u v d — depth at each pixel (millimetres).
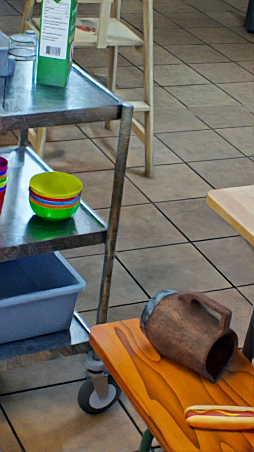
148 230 3354
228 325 1807
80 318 2408
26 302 2250
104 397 2402
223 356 1873
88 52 5067
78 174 3700
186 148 4054
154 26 5651
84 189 3588
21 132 2541
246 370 1902
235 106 4585
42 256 2486
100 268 3084
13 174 2408
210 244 3314
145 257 3181
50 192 2241
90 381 2370
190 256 3224
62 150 3887
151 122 3657
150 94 3610
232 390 1838
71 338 2339
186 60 5136
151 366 1877
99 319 2282
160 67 4982
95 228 2203
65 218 2194
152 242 3280
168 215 3476
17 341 2303
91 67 4856
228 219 1898
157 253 3215
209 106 4543
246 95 4743
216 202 1935
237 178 3836
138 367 1870
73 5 2036
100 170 3758
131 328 1988
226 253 3269
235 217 1882
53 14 2039
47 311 2300
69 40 2064
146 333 1886
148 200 3569
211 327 1812
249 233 1834
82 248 3187
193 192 3675
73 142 3973
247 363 1923
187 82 4819
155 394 1800
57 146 3917
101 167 3783
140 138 3764
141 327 1898
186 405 1781
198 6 6181
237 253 3278
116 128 4164
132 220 3408
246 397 1824
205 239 3346
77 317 2410
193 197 3635
